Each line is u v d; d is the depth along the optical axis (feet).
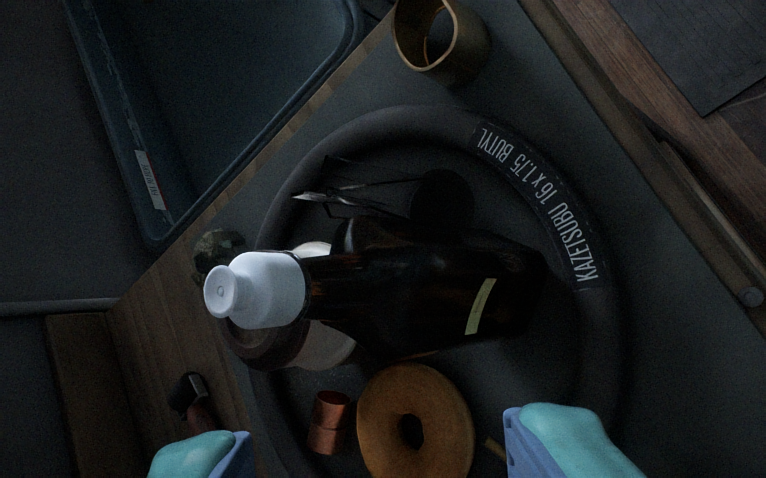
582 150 1.316
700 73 3.733
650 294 1.222
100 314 2.513
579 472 0.224
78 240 2.729
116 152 2.928
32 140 2.872
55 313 2.462
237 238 1.973
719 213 2.958
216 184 2.440
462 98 1.507
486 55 1.441
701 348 1.166
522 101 1.407
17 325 2.336
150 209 2.809
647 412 1.219
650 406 1.216
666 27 3.862
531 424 0.271
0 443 2.089
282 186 1.811
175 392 2.056
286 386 1.852
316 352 1.343
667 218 1.209
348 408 1.637
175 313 2.240
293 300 0.772
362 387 1.668
